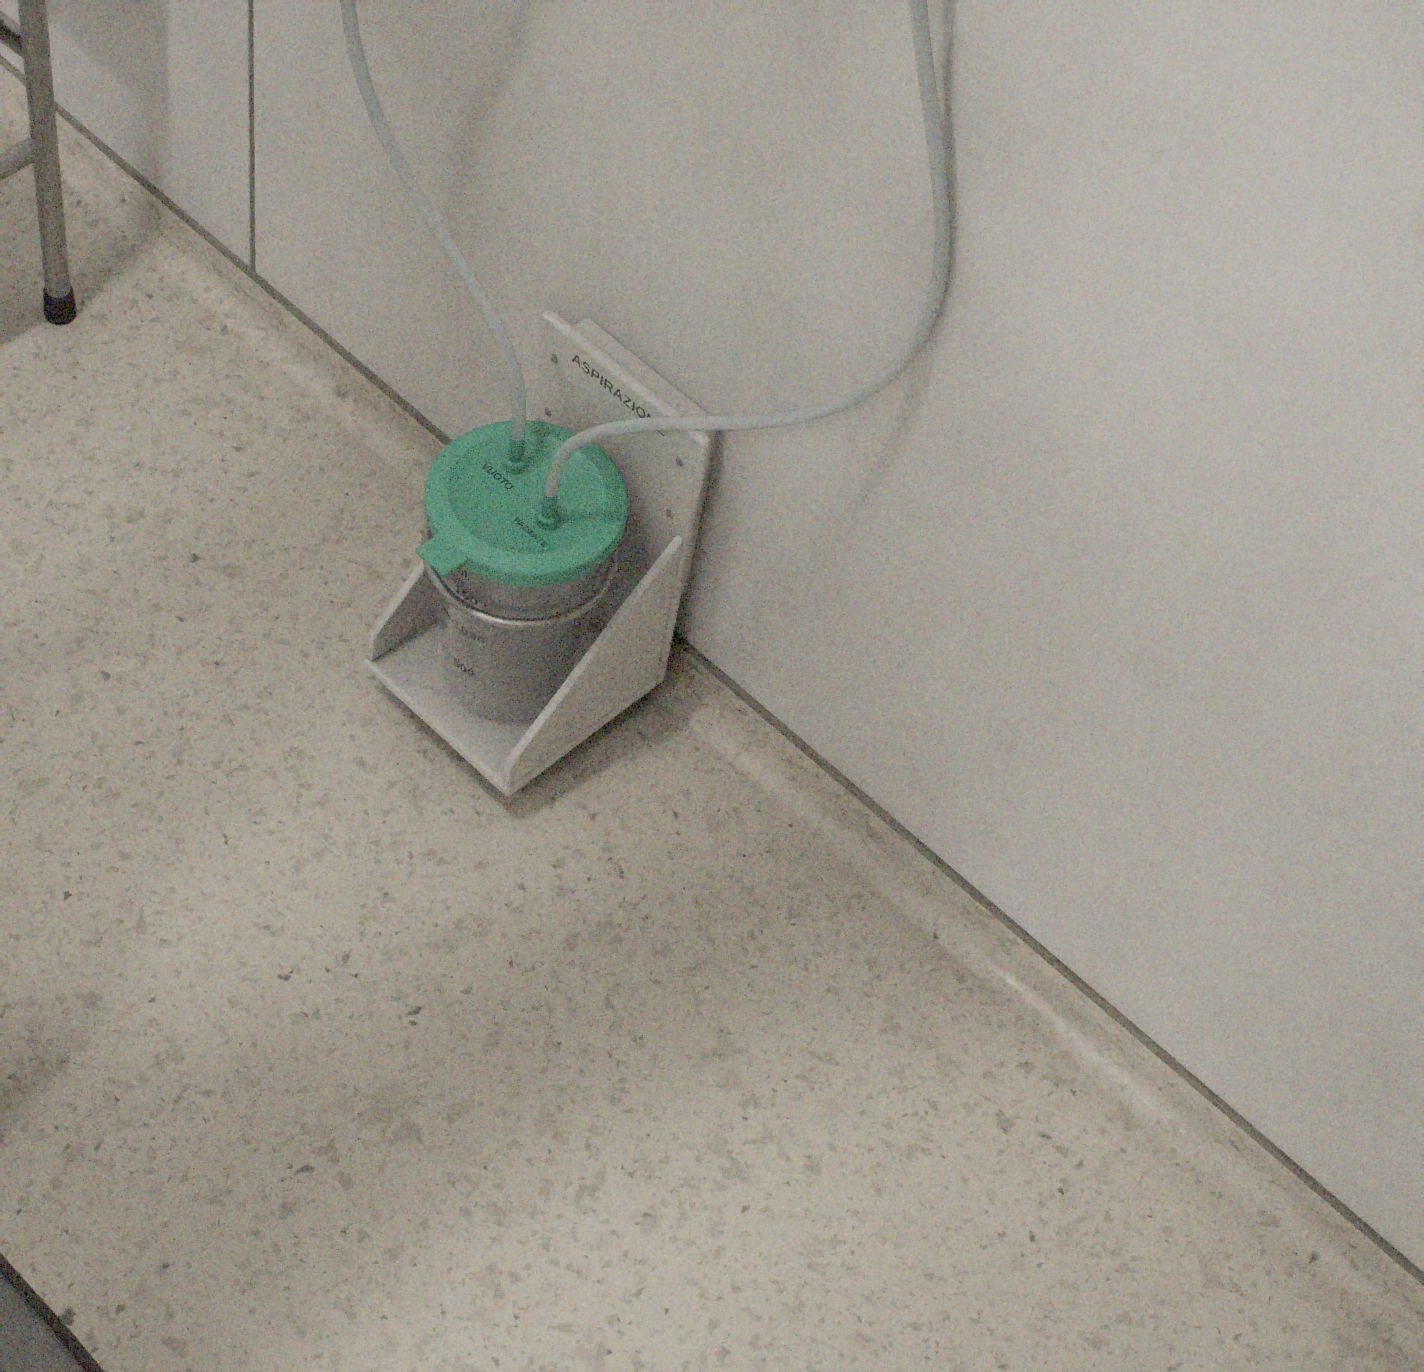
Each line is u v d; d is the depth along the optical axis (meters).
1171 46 1.400
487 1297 1.808
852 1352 1.817
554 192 1.892
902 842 2.028
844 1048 1.961
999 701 1.841
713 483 1.951
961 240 1.607
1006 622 1.785
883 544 1.838
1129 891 1.852
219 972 1.933
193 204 2.300
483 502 1.892
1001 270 1.596
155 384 2.269
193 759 2.042
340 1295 1.795
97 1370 1.740
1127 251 1.509
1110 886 1.866
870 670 1.936
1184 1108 1.945
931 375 1.699
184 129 2.238
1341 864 1.669
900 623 1.876
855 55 1.584
